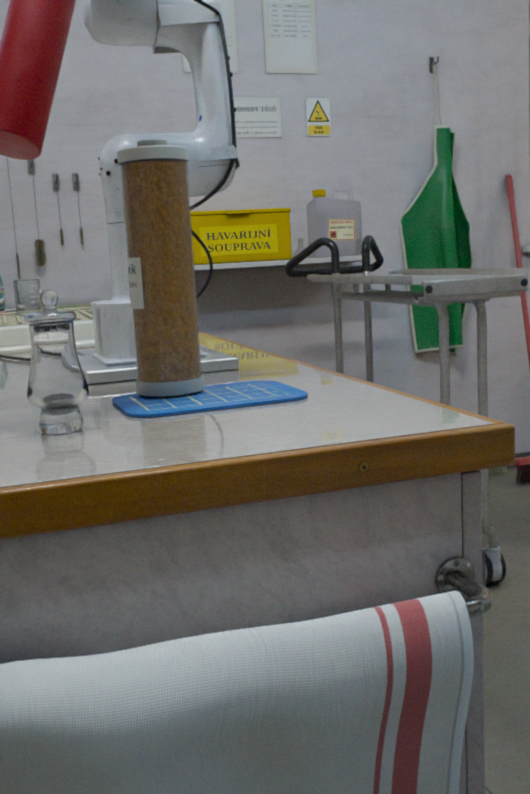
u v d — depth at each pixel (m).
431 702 0.579
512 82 3.489
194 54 1.069
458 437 0.630
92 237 3.059
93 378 0.982
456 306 3.409
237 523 0.598
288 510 0.609
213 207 3.180
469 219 3.518
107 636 0.580
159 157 0.795
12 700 0.496
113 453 0.621
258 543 0.605
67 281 3.054
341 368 2.885
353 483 0.608
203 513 0.589
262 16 3.134
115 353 1.044
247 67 3.144
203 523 0.590
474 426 0.646
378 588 0.641
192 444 0.636
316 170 3.283
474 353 3.617
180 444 0.638
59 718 0.496
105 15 1.027
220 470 0.576
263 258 3.014
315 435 0.643
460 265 3.492
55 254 3.028
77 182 3.013
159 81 3.053
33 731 0.492
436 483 0.643
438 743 0.588
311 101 3.234
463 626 0.585
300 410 0.749
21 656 0.564
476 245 3.545
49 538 0.558
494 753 1.657
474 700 0.687
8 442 0.682
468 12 3.384
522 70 3.495
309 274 2.984
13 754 0.494
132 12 1.032
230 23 3.098
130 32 1.048
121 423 0.736
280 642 0.550
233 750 0.536
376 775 0.572
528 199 3.590
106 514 0.555
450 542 0.655
